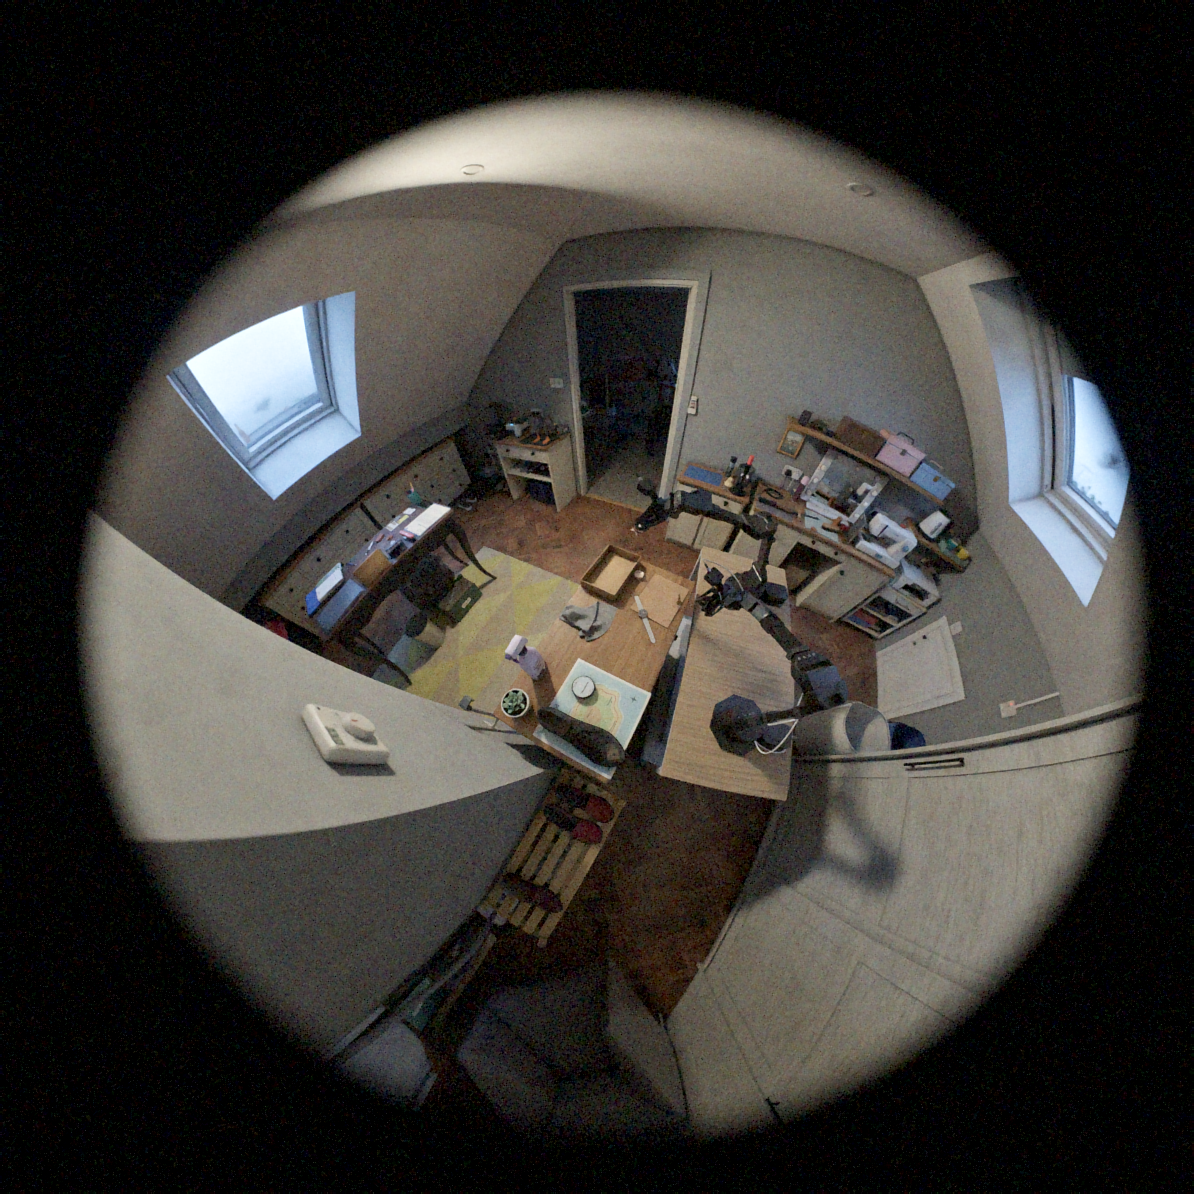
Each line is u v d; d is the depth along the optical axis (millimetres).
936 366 483
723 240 537
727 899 963
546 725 675
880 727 1048
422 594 1701
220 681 93
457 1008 506
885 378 718
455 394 1898
